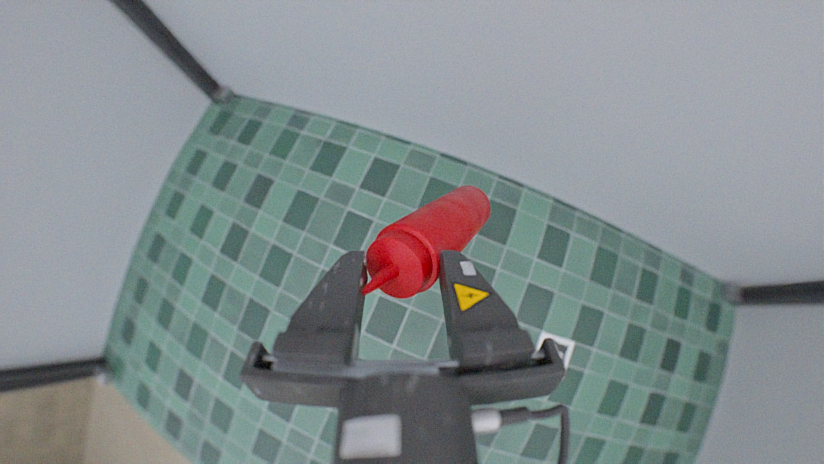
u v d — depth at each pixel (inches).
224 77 20.67
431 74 13.07
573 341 17.20
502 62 10.51
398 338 17.85
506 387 4.23
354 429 3.07
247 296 18.81
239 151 21.75
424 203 19.88
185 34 15.13
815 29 2.61
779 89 4.52
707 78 6.07
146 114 17.24
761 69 4.53
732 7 3.84
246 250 19.63
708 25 4.70
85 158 13.29
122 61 13.21
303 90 19.04
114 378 17.17
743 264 13.40
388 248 7.14
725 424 12.91
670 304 17.22
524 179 19.29
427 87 14.20
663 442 14.54
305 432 16.38
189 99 20.92
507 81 11.45
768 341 12.33
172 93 18.85
